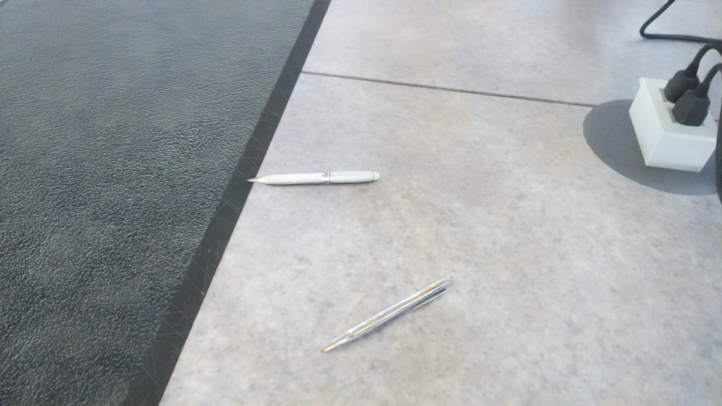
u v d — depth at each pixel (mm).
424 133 646
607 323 468
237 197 559
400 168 601
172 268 489
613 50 790
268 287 486
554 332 461
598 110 679
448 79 728
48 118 637
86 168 579
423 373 432
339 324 462
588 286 495
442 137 641
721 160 537
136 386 412
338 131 645
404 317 468
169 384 421
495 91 710
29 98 664
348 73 733
